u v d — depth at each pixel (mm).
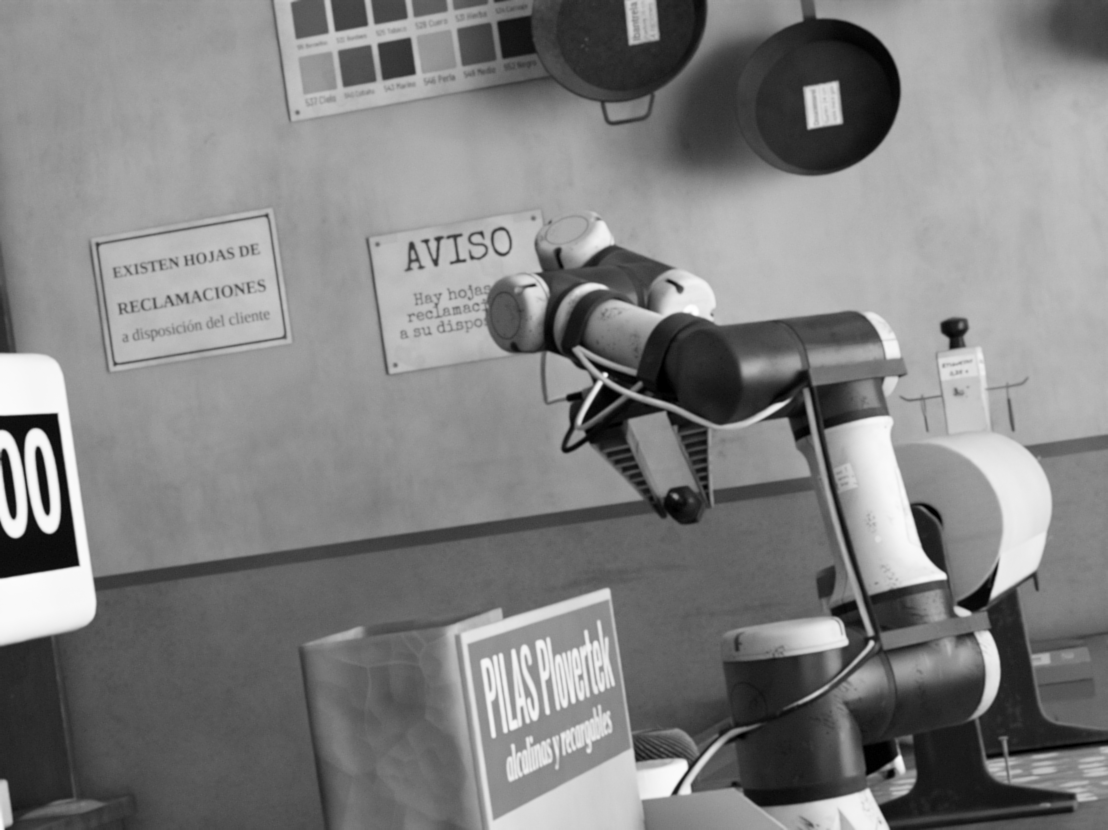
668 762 3101
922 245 4633
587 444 4764
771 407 2344
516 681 1577
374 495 4849
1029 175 4593
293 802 4891
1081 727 3107
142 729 4950
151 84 4926
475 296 4799
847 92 4599
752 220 4695
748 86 4622
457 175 4806
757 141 4604
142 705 4949
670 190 4725
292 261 4874
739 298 4702
